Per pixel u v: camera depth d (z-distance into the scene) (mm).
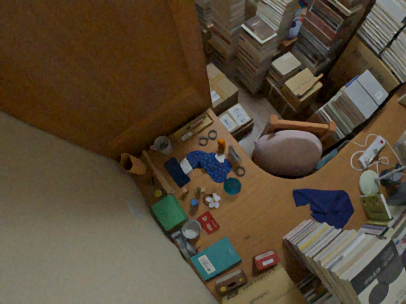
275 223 1035
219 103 1652
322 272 585
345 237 552
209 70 1729
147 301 521
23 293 224
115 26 468
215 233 1061
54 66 446
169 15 537
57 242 387
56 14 340
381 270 349
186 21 590
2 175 337
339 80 1550
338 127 1236
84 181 675
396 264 343
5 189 327
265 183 1087
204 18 1653
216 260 1003
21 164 418
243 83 2009
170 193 1134
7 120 436
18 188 367
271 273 879
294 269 965
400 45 841
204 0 1428
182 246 1031
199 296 851
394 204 846
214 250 1016
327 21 1087
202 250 1048
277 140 1048
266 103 1978
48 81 469
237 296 860
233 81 2067
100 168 867
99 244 527
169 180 1150
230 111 1768
